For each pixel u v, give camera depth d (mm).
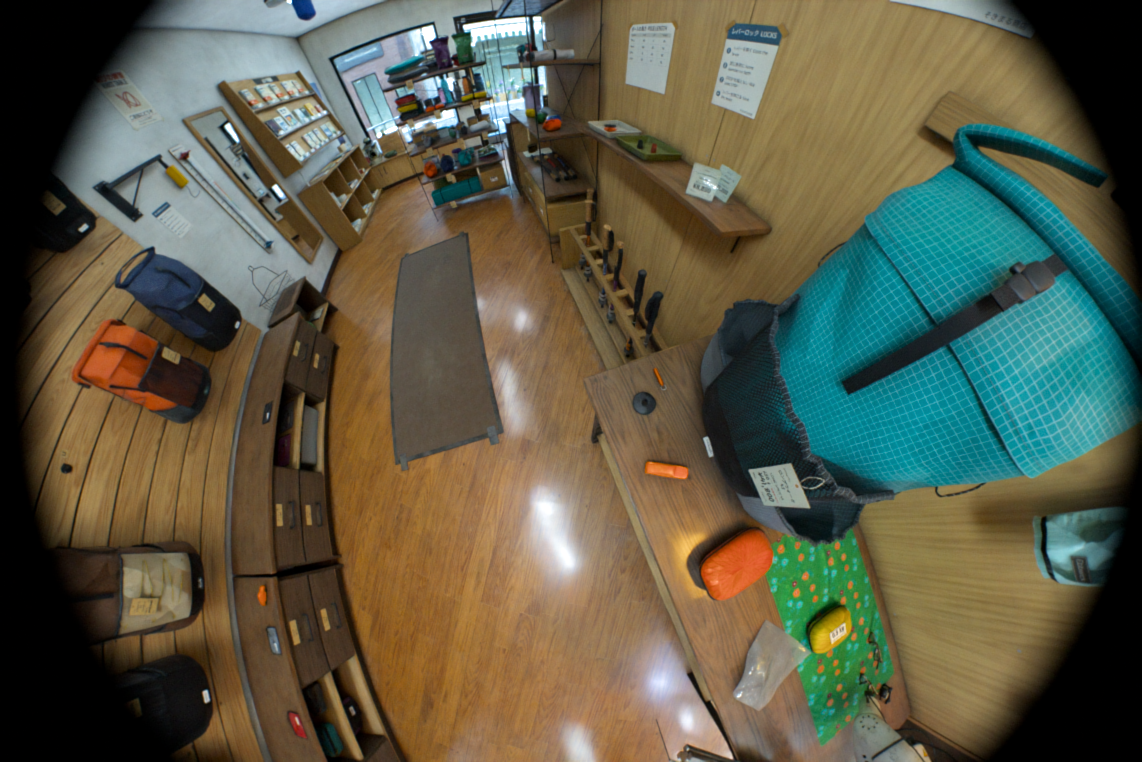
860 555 365
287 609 465
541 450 1244
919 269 96
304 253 1521
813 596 344
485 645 787
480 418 1310
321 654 466
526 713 612
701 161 612
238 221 809
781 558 401
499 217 2140
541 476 1187
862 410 163
